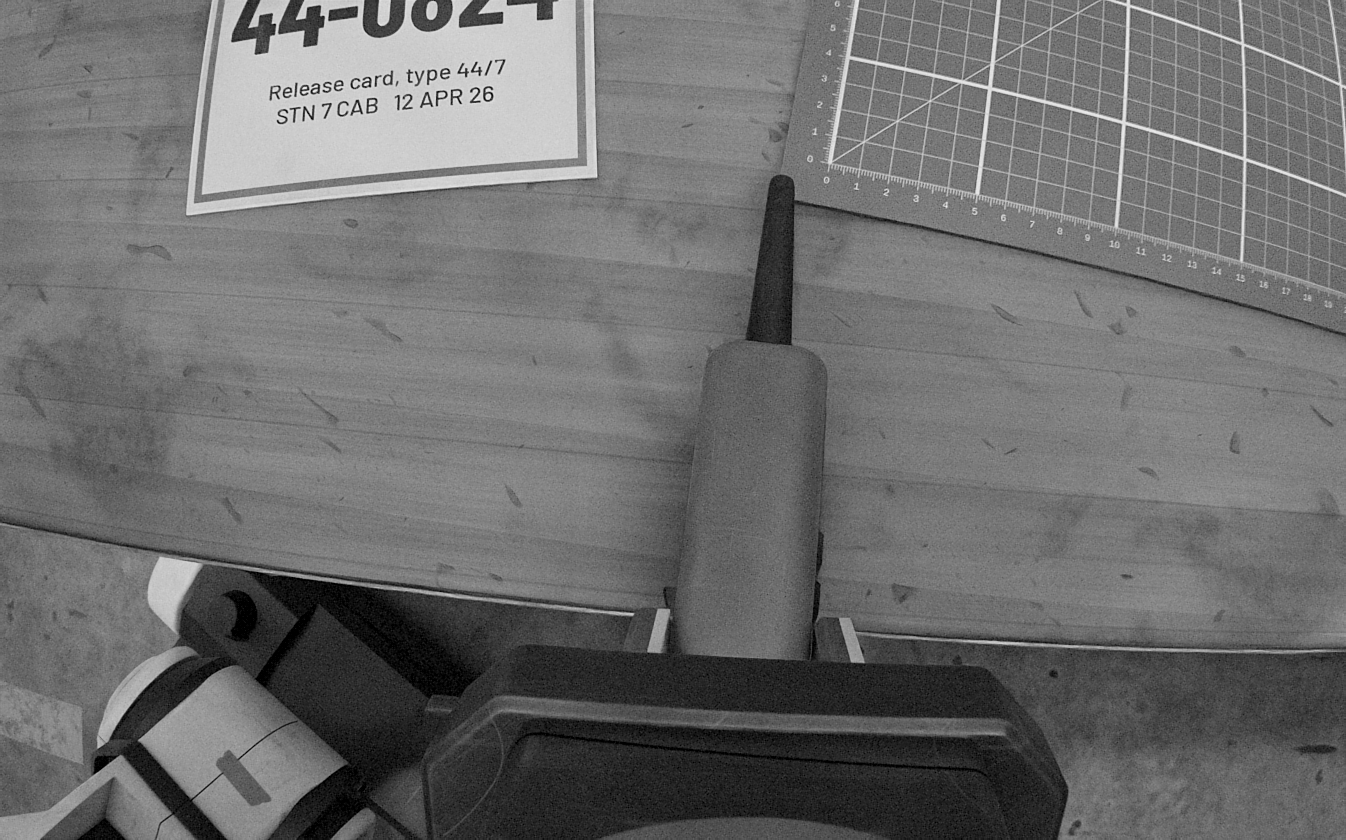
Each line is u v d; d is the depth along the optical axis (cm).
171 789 60.5
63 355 36.1
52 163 37.1
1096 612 34.5
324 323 36.1
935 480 35.2
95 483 35.4
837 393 35.6
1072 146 36.3
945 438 35.3
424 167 36.6
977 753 18.4
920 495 35.1
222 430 35.6
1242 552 34.7
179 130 37.1
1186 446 35.2
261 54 37.3
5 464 35.6
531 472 35.3
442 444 35.5
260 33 37.4
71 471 35.5
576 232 36.3
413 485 35.3
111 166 37.0
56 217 36.8
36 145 37.2
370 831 73.3
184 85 37.3
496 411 35.6
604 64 37.1
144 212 36.7
